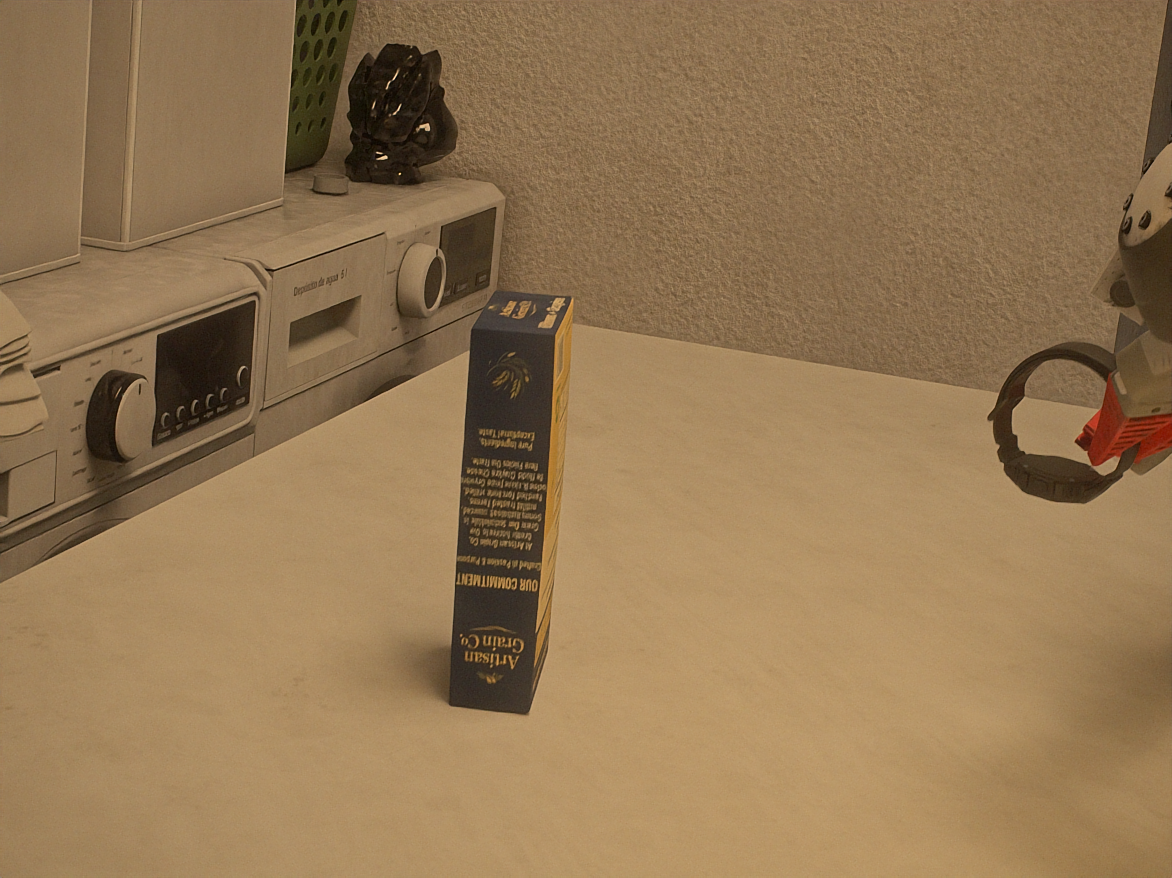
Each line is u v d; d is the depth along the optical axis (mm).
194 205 2228
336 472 1768
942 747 1355
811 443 1986
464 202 2585
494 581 1323
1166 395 1120
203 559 1546
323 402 2301
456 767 1260
